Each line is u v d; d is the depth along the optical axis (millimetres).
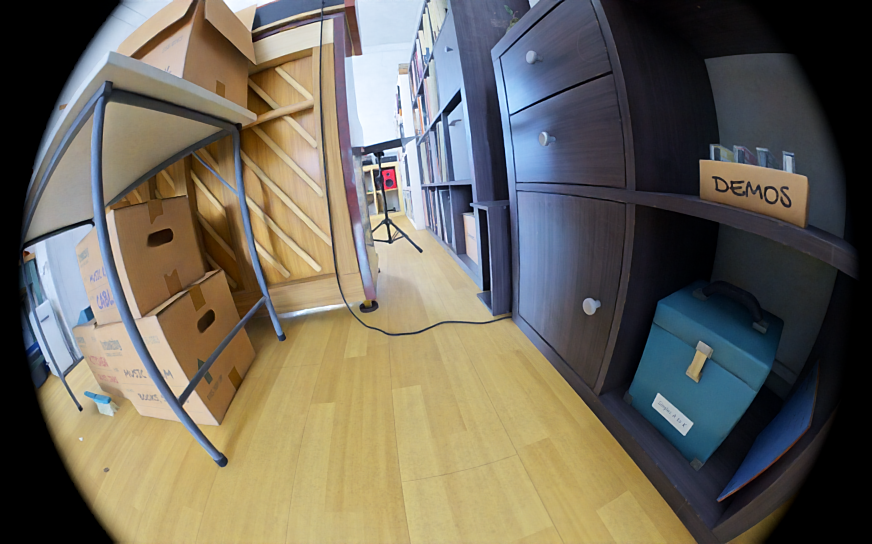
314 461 344
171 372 312
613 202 299
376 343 709
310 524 224
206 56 253
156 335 284
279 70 563
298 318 894
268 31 463
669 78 205
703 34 125
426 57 1056
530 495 267
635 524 159
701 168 183
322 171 694
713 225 323
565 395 444
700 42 152
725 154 153
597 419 367
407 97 1918
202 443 258
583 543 167
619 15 163
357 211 756
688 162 259
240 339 590
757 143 172
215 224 699
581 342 425
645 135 231
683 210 187
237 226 679
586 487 251
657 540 116
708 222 315
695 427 189
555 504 241
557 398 442
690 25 126
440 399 492
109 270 142
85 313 239
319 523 229
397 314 864
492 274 738
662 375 268
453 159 1111
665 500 167
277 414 445
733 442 154
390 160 3402
